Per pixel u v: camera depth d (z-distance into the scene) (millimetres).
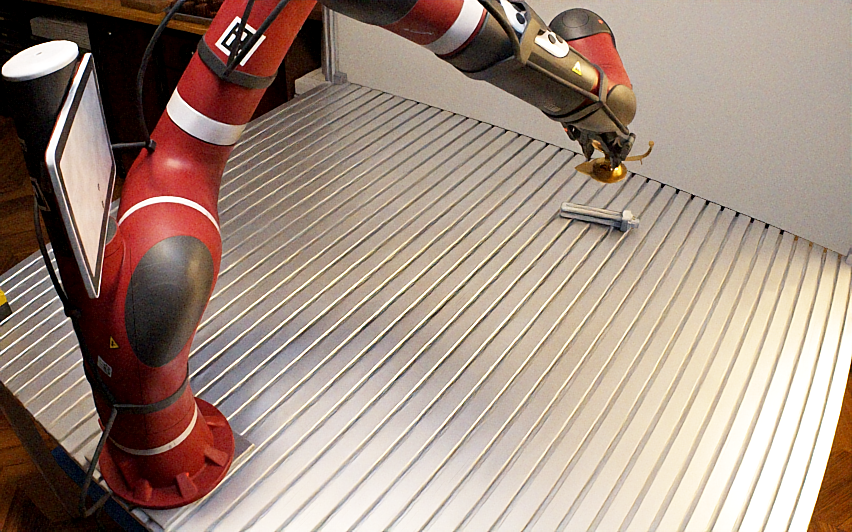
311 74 2317
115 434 831
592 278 1302
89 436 976
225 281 1271
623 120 878
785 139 1324
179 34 2190
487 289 1284
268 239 1374
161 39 2265
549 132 1672
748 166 1410
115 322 728
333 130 1725
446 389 1090
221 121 828
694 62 1360
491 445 1009
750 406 1044
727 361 1124
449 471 961
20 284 1254
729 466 953
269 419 1025
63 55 566
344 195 1496
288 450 982
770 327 1189
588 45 898
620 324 1197
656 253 1376
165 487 891
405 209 1475
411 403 1058
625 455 979
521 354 1141
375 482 944
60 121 564
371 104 1839
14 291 1232
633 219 1396
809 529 1622
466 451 988
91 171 664
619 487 948
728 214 1473
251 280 1275
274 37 795
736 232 1420
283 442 993
